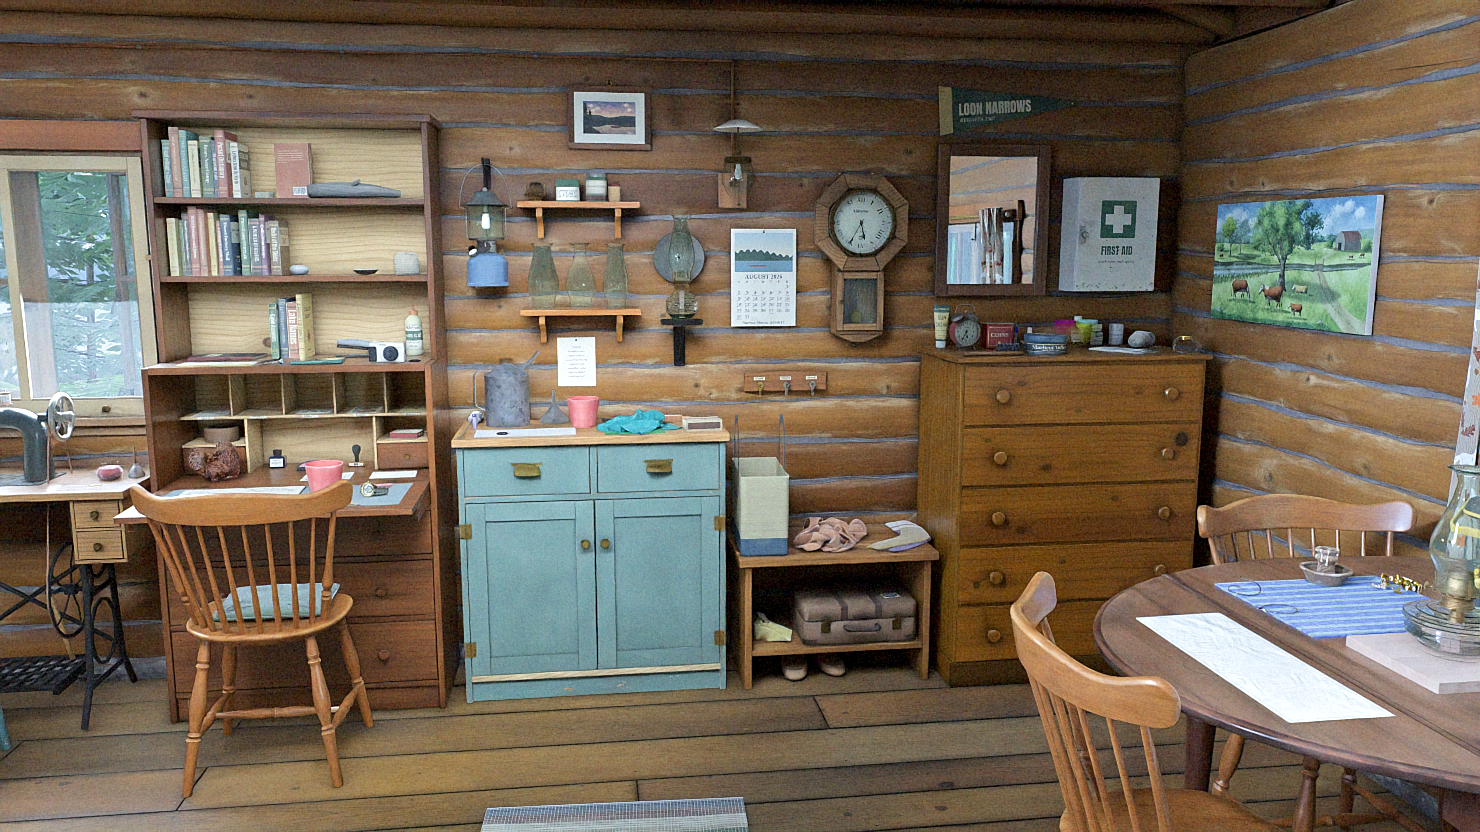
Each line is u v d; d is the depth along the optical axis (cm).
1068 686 170.5
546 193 372.1
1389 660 194.7
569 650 360.8
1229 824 200.8
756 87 377.2
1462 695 183.2
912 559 367.6
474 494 347.7
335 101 358.6
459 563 388.5
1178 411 367.4
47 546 333.4
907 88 384.0
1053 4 376.2
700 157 377.6
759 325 388.0
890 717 347.6
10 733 336.0
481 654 356.2
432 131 351.4
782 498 361.4
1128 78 394.4
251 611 308.1
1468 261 272.4
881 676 380.5
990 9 373.8
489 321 376.6
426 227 344.4
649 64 370.6
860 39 378.8
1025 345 370.5
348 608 317.3
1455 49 274.0
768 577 404.8
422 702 353.9
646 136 372.4
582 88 366.6
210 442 355.3
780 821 285.3
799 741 331.1
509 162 369.5
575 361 382.0
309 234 361.6
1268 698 181.9
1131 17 379.8
